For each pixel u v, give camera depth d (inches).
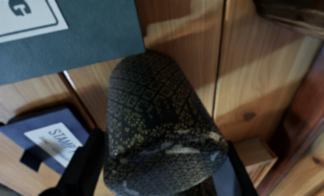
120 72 5.11
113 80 5.21
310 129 8.97
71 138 6.73
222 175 4.31
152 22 5.18
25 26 3.81
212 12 5.42
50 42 4.16
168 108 3.41
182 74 5.18
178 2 4.99
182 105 3.57
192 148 3.35
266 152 10.54
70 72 5.57
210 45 6.18
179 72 5.12
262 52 6.98
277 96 9.22
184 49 6.04
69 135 6.60
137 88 4.07
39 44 4.12
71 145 6.98
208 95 7.85
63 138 6.62
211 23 5.65
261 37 6.49
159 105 3.48
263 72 7.76
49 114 5.77
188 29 5.60
